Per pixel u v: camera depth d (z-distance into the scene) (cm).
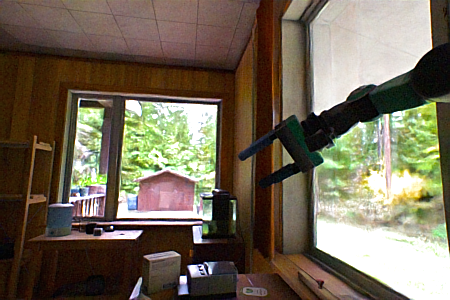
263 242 121.1
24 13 191.0
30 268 194.9
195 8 178.7
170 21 194.2
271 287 102.5
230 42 221.7
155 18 191.1
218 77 275.9
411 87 26.7
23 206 203.0
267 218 117.8
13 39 227.3
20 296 226.5
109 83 258.6
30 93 246.7
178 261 102.6
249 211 190.3
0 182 234.3
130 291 218.3
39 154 241.5
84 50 242.2
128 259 205.2
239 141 239.4
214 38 215.9
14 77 246.4
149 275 95.1
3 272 226.8
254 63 192.9
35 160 240.5
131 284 228.4
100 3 176.4
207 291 90.6
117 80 259.9
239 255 183.9
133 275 229.5
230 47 230.0
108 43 228.0
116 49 238.2
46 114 246.5
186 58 253.1
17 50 246.8
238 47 229.7
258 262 161.5
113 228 231.8
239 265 183.1
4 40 229.7
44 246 198.7
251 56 203.6
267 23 129.9
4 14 193.4
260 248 126.3
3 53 246.5
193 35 212.3
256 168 137.3
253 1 170.2
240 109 240.7
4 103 242.5
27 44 234.7
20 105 244.2
